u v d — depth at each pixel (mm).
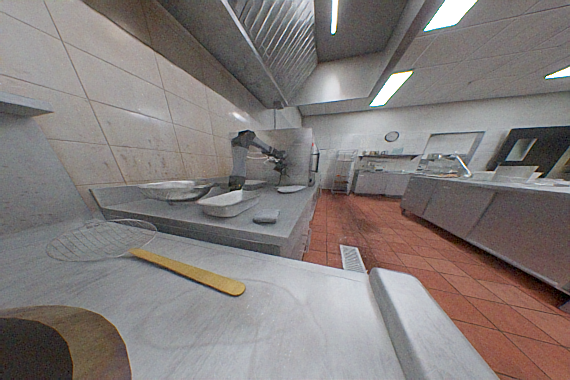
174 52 739
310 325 179
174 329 173
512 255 988
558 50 1690
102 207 544
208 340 163
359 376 136
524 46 1639
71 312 186
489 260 1186
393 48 1075
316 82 1568
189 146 887
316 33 1170
